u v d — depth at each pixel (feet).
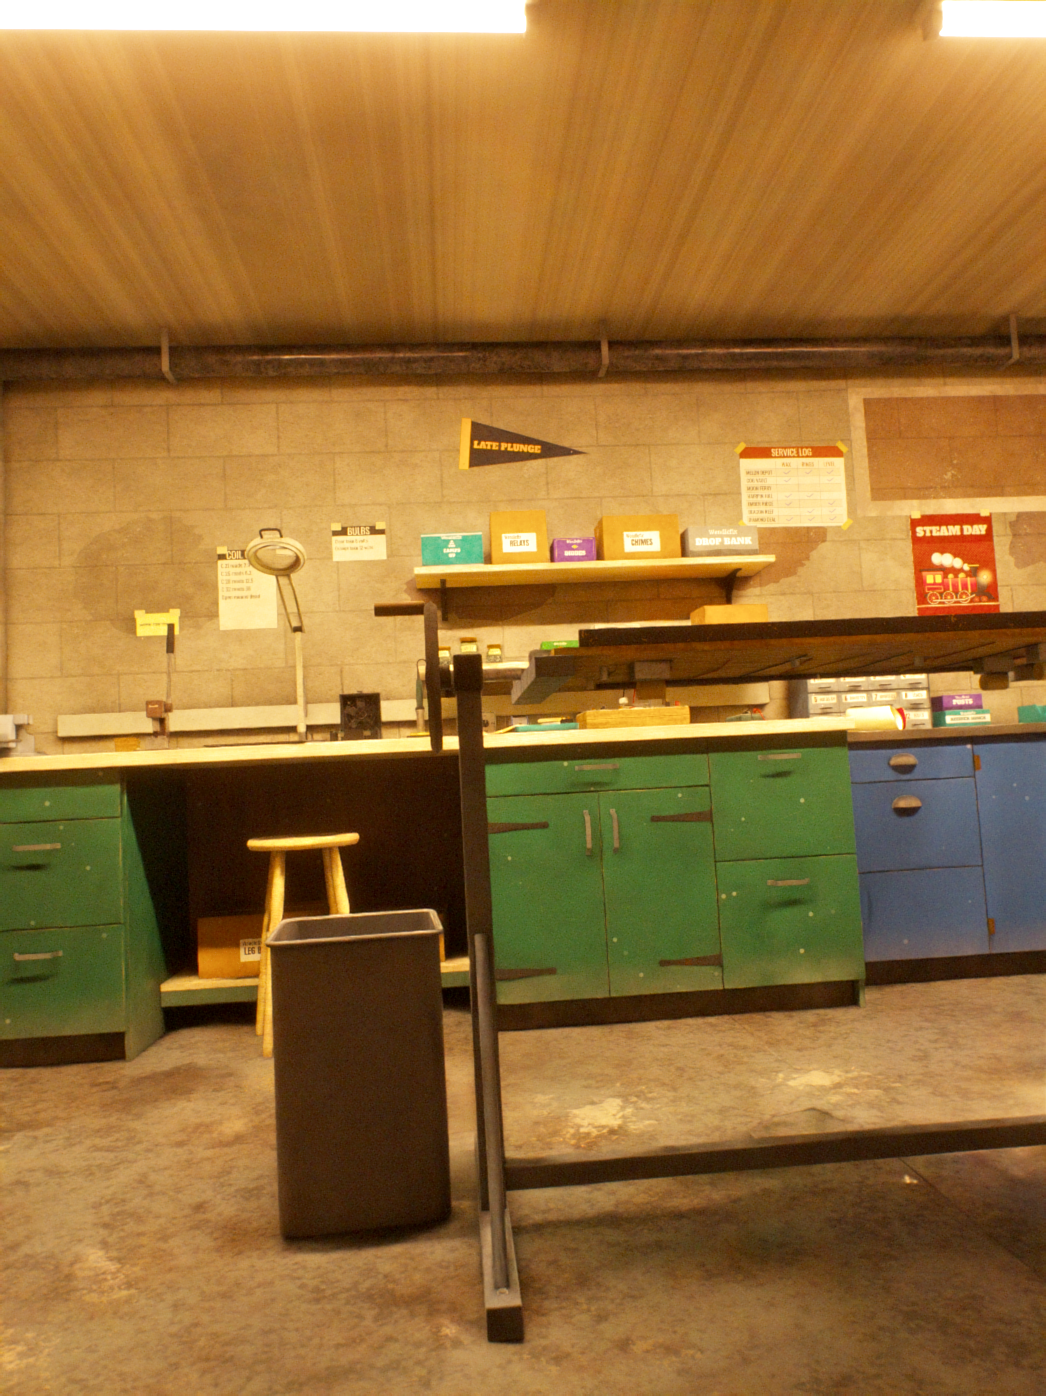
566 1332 4.428
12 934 9.294
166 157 8.499
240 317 11.436
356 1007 5.630
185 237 9.735
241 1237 5.541
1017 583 12.753
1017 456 12.888
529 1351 4.296
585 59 7.595
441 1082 5.693
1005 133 8.775
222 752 9.460
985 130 8.718
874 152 8.951
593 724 10.400
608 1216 5.563
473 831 5.530
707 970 9.763
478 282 10.918
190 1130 7.350
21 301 10.809
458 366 11.914
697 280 11.131
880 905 10.748
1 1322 4.767
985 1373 3.978
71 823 9.413
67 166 8.550
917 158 9.074
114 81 7.566
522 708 12.005
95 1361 4.394
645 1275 4.891
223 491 12.068
